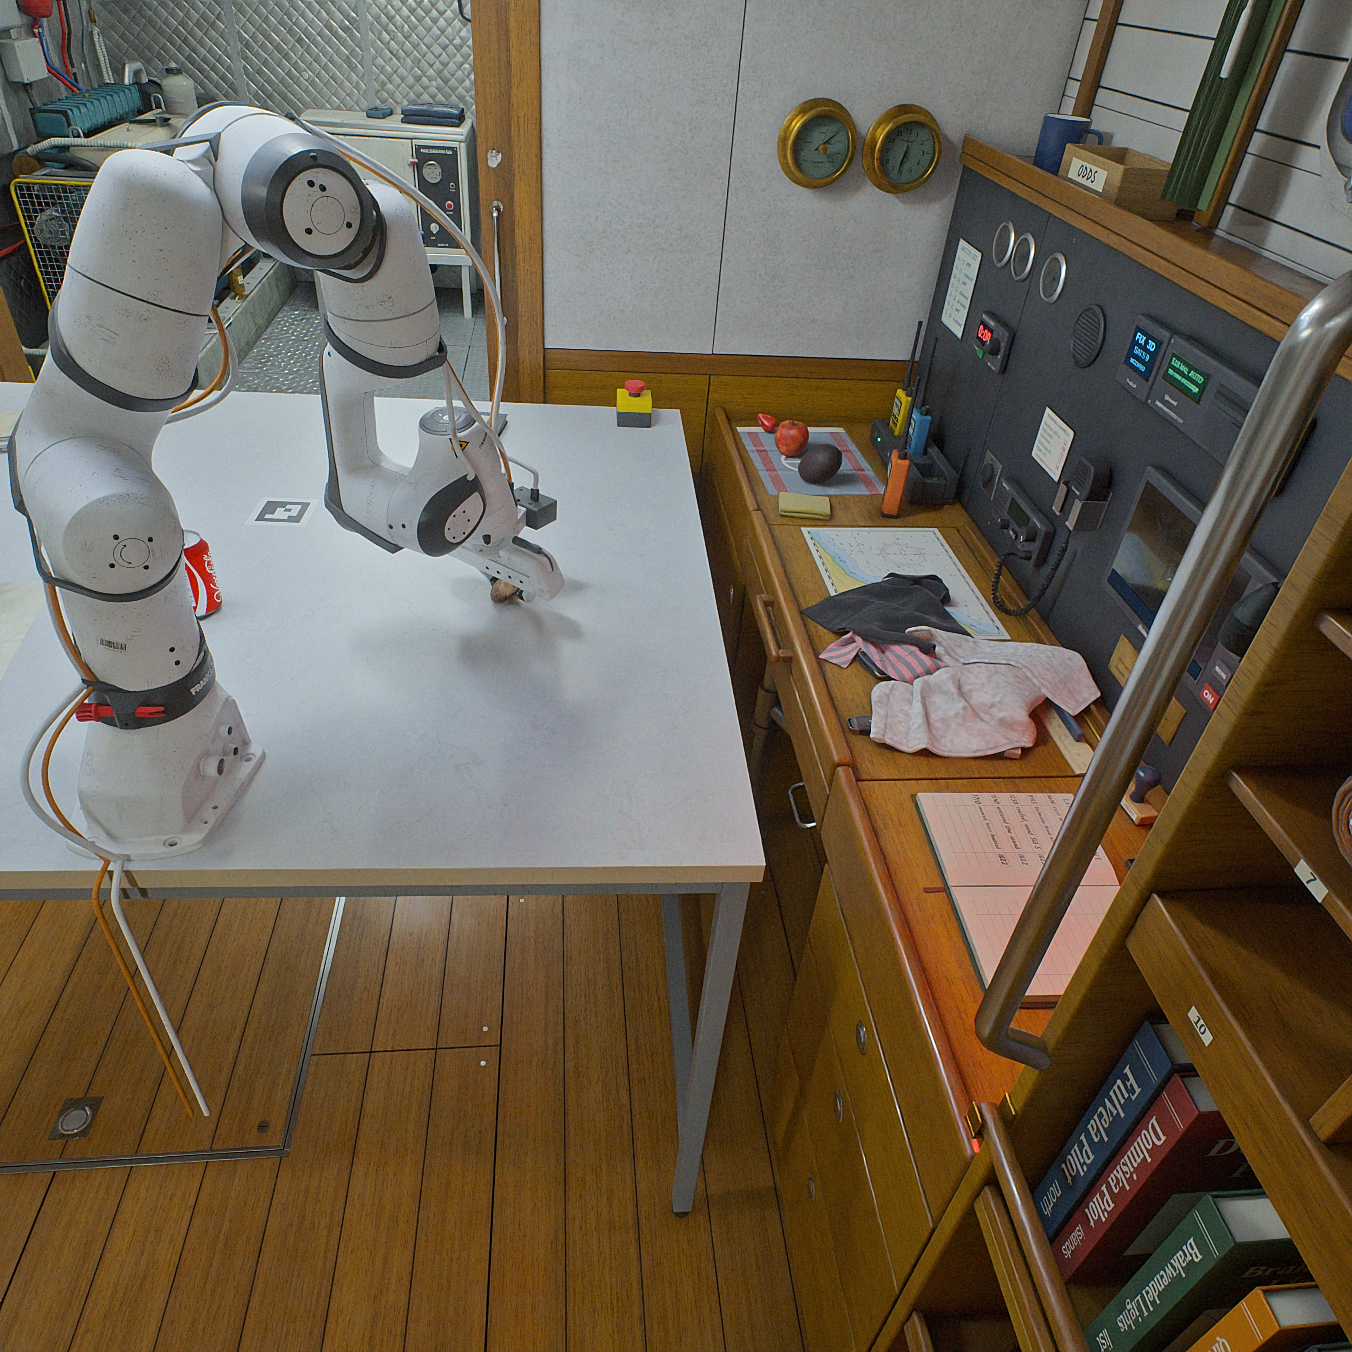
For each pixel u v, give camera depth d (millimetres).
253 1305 1412
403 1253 1482
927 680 1378
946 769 1268
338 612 1338
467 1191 1561
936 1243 892
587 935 1978
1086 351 1438
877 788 1230
